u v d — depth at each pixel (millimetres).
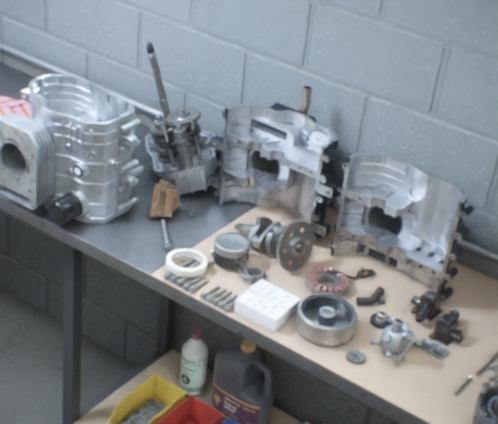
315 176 2579
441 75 2511
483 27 2395
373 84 2634
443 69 2502
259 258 2608
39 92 2731
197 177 2814
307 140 2674
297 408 3285
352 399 3125
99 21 3142
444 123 2557
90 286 3696
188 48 2967
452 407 2190
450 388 2243
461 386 2242
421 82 2548
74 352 3016
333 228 2769
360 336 2369
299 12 2685
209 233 2689
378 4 2536
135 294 3559
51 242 3734
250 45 2825
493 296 2564
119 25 3098
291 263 2557
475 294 2564
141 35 3064
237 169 2777
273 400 3340
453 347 2369
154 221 2715
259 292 2411
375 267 2624
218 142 2735
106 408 3228
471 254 2658
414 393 2216
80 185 2627
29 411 3469
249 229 2647
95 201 2646
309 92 2666
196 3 2883
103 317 3722
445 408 2185
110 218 2695
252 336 2366
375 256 2660
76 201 2622
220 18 2852
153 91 3121
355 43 2619
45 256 3789
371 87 2642
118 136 2585
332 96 2726
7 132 2579
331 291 2474
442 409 2182
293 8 2691
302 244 2561
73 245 2640
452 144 2563
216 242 2535
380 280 2575
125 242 2615
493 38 2391
